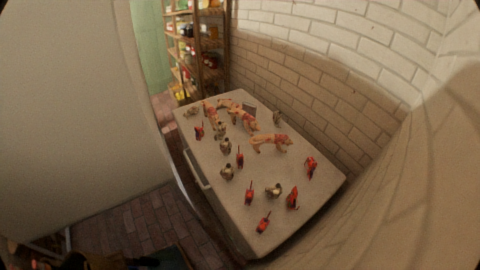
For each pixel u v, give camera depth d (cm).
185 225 120.0
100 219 106.6
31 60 10.5
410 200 9.1
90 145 34.5
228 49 119.6
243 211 53.8
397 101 38.7
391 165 24.0
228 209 54.3
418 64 26.2
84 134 31.5
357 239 13.8
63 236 69.8
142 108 40.8
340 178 63.6
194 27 92.7
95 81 26.9
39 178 22.9
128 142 43.4
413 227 5.9
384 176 24.8
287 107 95.2
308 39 62.1
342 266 11.0
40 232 25.4
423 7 14.1
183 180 152.5
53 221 31.7
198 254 103.0
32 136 17.8
